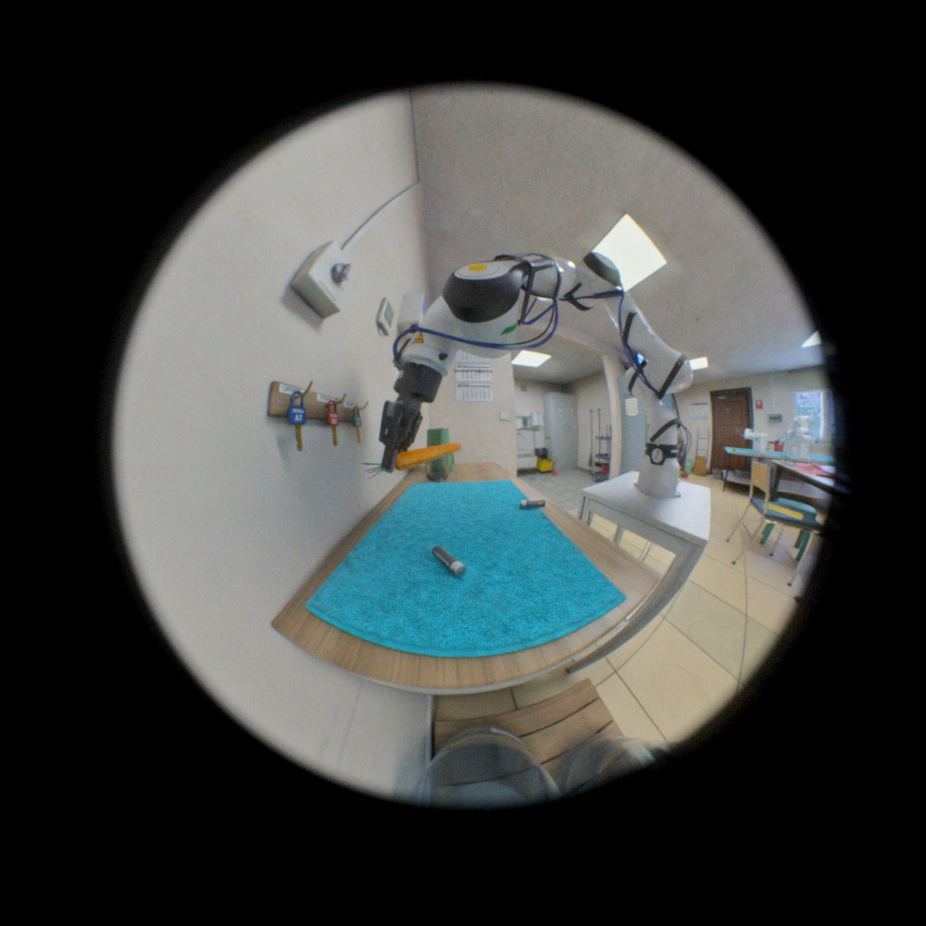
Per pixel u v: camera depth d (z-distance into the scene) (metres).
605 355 1.600
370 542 0.173
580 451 3.641
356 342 0.226
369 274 0.164
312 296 0.063
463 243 0.479
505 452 1.456
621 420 1.639
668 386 0.167
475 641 0.055
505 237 0.409
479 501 0.342
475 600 0.100
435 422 1.361
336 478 0.199
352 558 0.130
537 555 0.156
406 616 0.073
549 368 3.017
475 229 0.353
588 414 3.247
